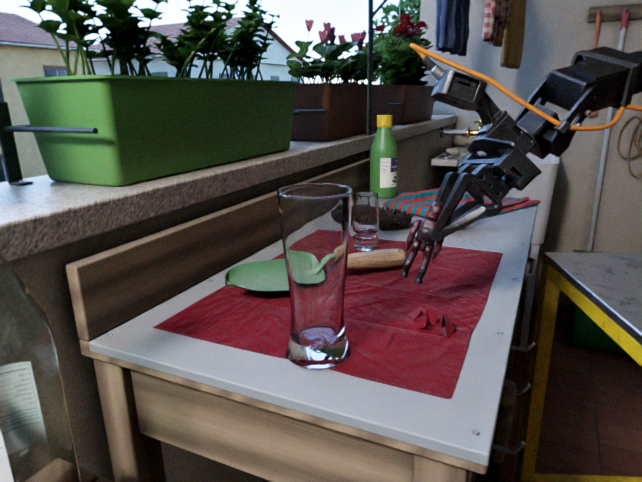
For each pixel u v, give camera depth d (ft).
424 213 3.415
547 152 1.739
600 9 6.742
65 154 2.134
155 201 2.086
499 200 1.614
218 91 2.539
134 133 2.085
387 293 2.161
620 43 6.804
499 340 1.742
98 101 1.933
